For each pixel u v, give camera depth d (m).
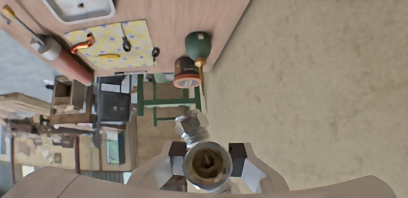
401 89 0.060
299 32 0.187
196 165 0.099
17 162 5.383
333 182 0.137
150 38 0.414
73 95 2.176
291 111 0.224
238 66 0.414
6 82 1.925
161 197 0.055
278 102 0.257
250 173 0.082
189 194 0.057
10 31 0.237
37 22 0.254
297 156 0.208
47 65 1.802
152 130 1.580
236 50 0.417
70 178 0.061
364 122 0.104
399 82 0.061
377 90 0.087
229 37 0.457
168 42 0.444
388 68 0.072
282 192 0.053
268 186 0.063
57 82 2.179
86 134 5.417
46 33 0.301
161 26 0.370
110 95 1.853
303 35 0.180
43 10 0.229
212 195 0.056
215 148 0.085
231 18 0.352
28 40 0.299
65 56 0.375
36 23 0.256
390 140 0.071
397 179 0.055
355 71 0.111
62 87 2.327
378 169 0.081
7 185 5.032
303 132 0.198
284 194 0.051
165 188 6.281
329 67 0.146
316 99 0.172
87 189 0.056
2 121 4.710
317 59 0.163
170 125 1.610
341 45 0.124
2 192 4.828
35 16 0.235
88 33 0.344
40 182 0.055
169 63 0.580
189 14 0.335
